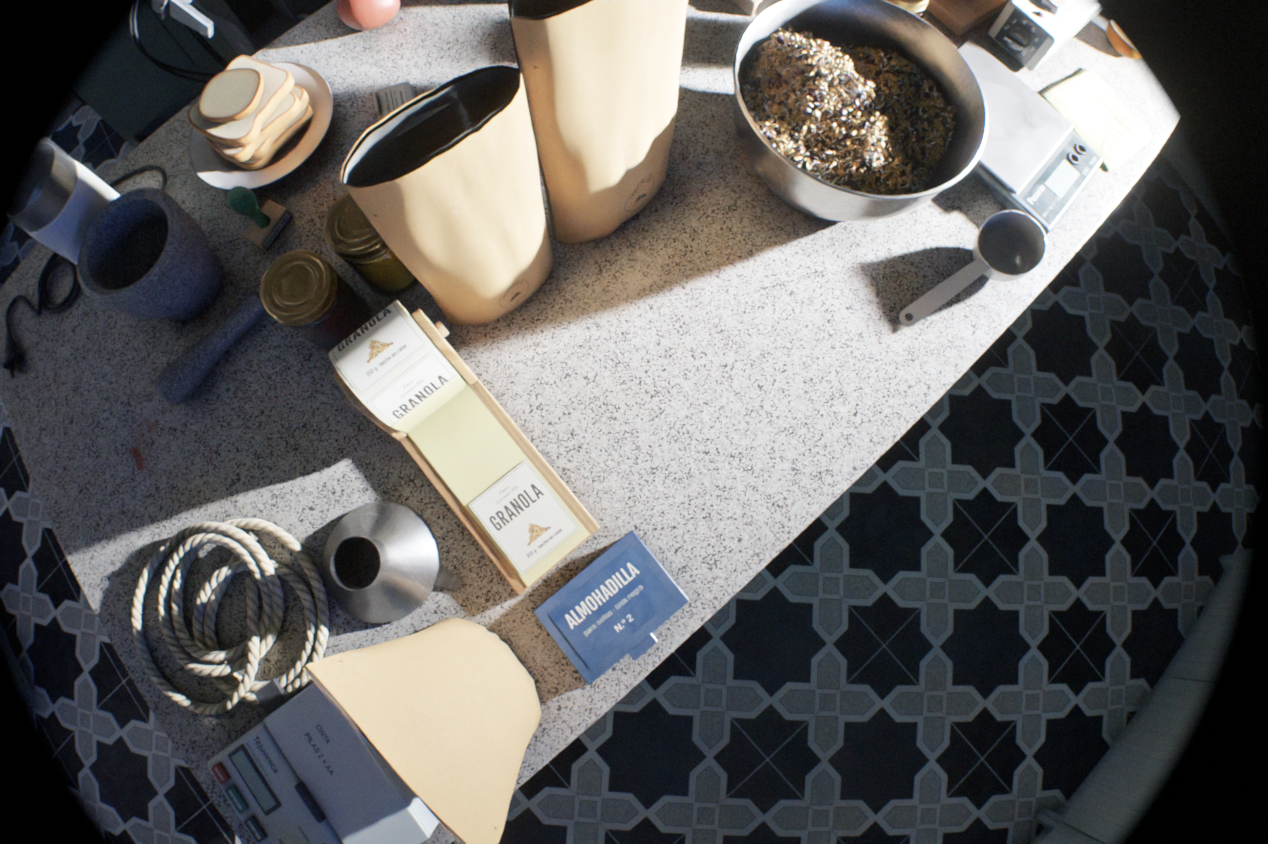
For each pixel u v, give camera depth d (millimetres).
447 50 655
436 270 469
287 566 540
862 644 1384
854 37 578
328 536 545
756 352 582
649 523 549
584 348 582
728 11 668
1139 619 1388
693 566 541
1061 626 1389
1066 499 1452
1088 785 1280
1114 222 1619
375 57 654
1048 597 1403
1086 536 1433
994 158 596
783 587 1411
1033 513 1445
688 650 1382
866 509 1448
